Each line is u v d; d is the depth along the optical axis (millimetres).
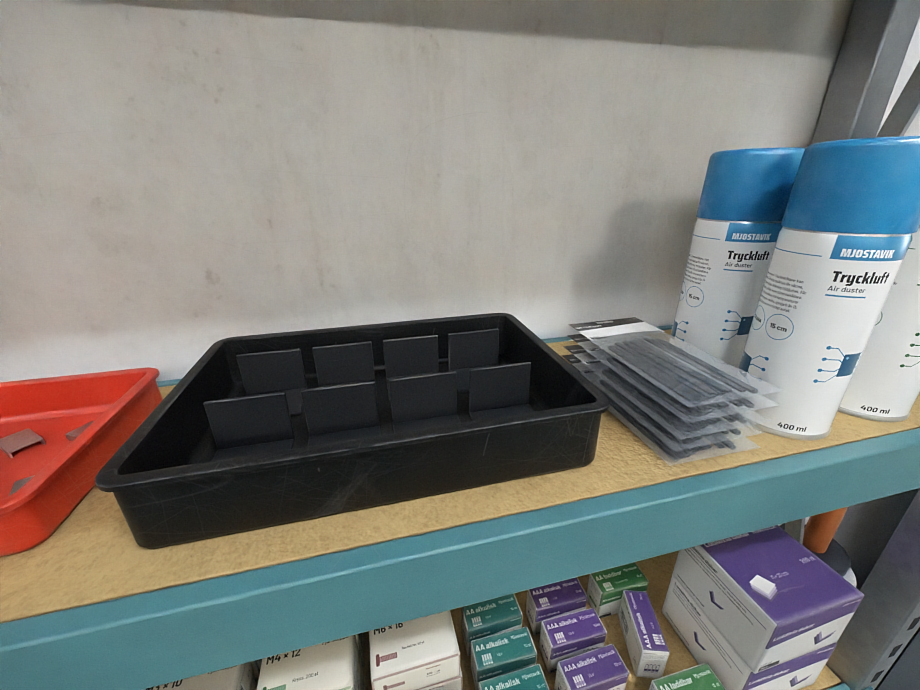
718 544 466
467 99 349
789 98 424
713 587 452
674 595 521
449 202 379
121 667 177
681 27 370
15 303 326
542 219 409
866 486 278
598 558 233
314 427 273
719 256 314
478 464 230
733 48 389
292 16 299
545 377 315
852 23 400
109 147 302
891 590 417
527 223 406
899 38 383
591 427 240
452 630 421
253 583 184
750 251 303
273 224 350
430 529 212
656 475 248
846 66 409
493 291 426
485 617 496
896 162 210
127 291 342
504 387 299
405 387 279
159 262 340
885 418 297
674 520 237
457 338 357
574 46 354
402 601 206
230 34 294
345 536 208
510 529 210
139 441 208
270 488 202
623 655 501
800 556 450
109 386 317
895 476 282
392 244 381
